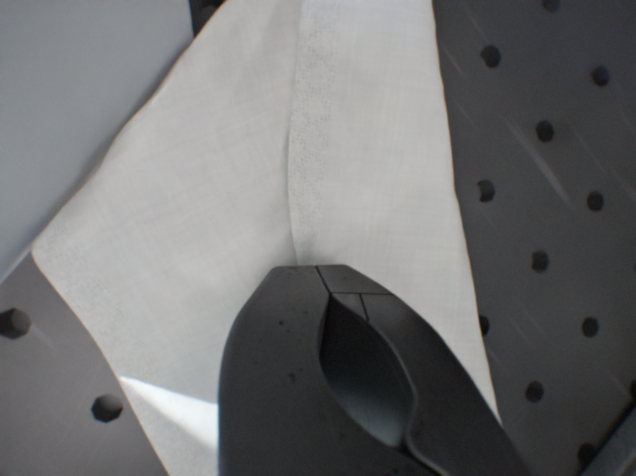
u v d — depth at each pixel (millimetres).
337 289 133
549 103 226
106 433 174
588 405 233
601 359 235
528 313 224
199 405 180
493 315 218
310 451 80
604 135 235
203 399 179
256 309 118
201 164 165
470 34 214
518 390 222
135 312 168
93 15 102
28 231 153
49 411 169
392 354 107
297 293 129
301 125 178
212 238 166
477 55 215
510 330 221
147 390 175
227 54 166
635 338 241
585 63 231
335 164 183
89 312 167
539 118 224
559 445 229
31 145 117
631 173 239
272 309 119
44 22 90
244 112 174
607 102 235
